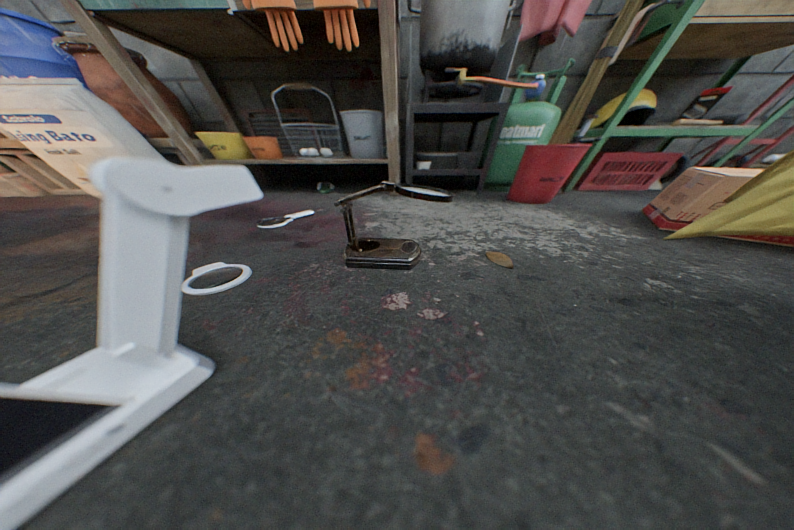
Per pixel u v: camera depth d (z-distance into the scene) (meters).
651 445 0.162
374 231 0.574
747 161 1.068
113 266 0.140
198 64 0.876
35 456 0.128
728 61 0.891
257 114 1.060
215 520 0.130
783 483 0.143
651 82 0.948
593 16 0.800
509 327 0.268
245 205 0.840
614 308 0.298
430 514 0.132
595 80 0.577
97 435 0.144
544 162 0.711
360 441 0.165
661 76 0.934
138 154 0.747
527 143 0.852
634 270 0.389
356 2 0.503
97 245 0.500
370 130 0.800
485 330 0.264
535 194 0.802
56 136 0.641
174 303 0.181
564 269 0.393
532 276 0.372
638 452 0.158
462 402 0.190
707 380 0.206
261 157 0.874
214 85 0.938
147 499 0.138
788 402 0.188
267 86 0.972
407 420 0.177
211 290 0.331
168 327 0.182
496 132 0.778
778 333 0.257
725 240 0.509
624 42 0.703
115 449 0.157
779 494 0.139
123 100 0.776
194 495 0.140
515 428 0.172
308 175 1.316
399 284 0.353
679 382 0.205
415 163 1.249
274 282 0.360
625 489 0.141
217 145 0.834
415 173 0.907
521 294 0.327
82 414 0.141
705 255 0.440
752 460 0.154
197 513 0.133
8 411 0.115
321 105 1.028
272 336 0.257
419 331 0.263
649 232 0.558
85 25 0.576
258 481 0.145
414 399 0.192
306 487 0.143
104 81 0.734
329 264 0.414
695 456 0.156
